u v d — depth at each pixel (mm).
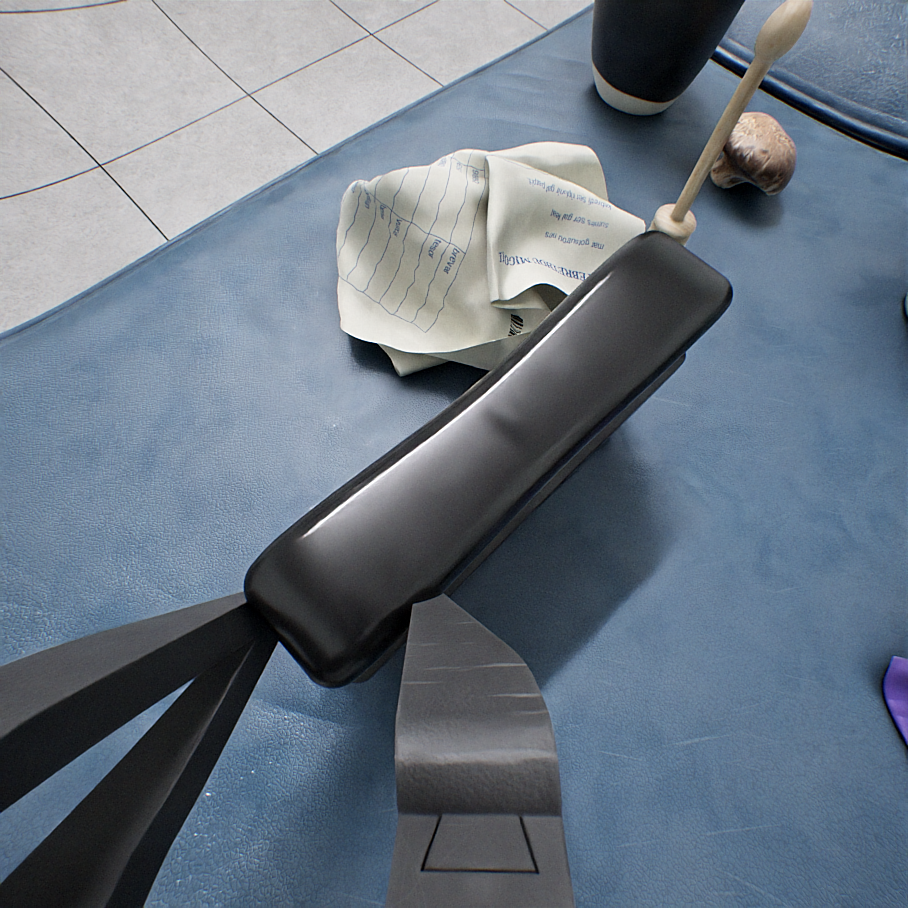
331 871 169
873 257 283
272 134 1288
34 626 195
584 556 215
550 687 195
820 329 264
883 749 192
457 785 61
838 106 339
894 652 205
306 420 232
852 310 269
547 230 242
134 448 223
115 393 232
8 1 1373
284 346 245
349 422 232
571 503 223
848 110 337
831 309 269
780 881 176
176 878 169
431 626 99
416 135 303
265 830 173
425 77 1395
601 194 270
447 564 118
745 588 213
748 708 194
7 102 1269
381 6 1512
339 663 109
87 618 196
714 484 230
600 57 295
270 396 235
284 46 1425
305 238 270
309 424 231
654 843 176
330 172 290
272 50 1416
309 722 186
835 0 342
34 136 1242
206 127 1291
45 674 80
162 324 247
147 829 90
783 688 198
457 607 110
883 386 252
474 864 56
